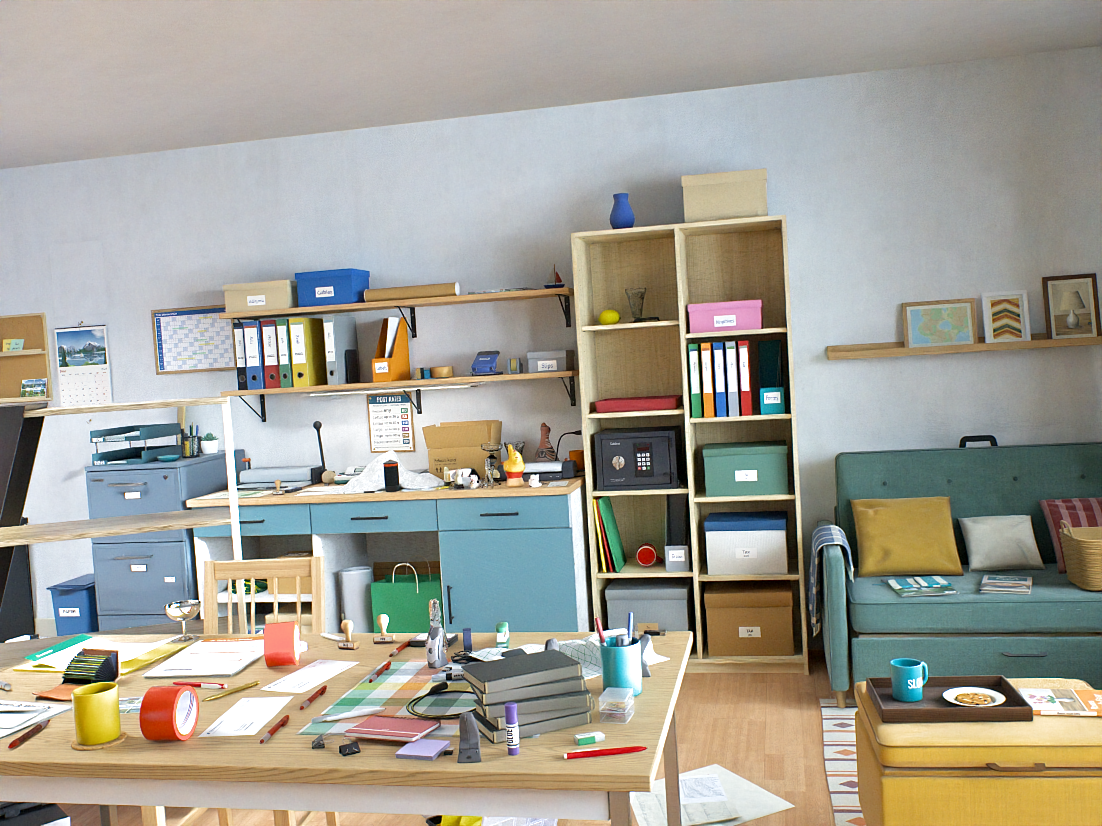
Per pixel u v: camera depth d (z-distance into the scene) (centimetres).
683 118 480.2
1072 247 450.4
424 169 506.9
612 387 492.4
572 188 492.8
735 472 451.4
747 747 370.3
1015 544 425.4
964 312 458.8
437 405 513.5
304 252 522.4
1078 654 378.1
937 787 253.6
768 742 373.7
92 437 486.8
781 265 472.9
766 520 451.1
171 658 250.3
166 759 186.1
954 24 399.5
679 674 216.8
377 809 181.5
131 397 547.4
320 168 517.7
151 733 192.4
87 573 559.7
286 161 521.1
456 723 195.2
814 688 428.5
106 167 541.6
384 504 456.9
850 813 313.0
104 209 543.4
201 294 535.4
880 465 452.9
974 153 455.9
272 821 333.6
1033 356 456.4
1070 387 454.2
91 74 394.9
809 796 327.5
